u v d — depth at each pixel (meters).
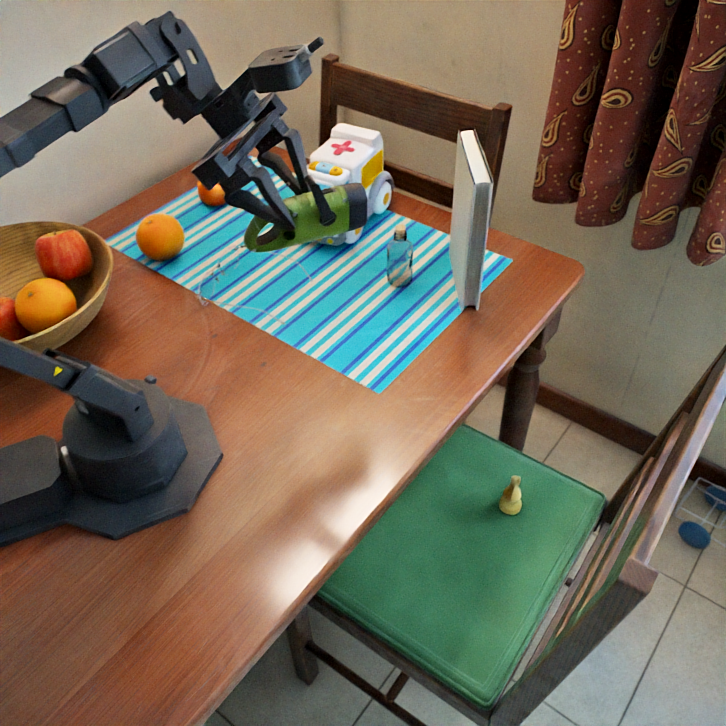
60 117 0.585
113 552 0.779
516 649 0.981
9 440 0.898
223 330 1.035
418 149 1.672
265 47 1.450
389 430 0.890
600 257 1.528
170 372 0.976
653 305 1.514
